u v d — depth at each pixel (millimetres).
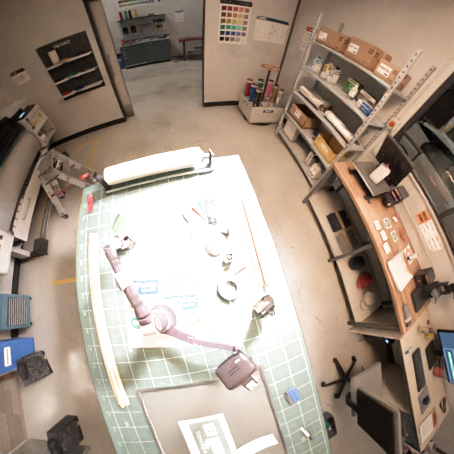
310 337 1450
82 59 1310
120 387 507
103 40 1282
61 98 1536
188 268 825
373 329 1198
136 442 377
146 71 3880
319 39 1117
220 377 301
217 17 1416
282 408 534
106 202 930
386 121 1102
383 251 1073
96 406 877
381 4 544
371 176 1204
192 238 892
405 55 643
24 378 640
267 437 445
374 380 855
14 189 1073
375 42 806
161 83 3406
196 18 3457
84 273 737
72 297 1359
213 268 837
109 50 1451
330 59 1398
